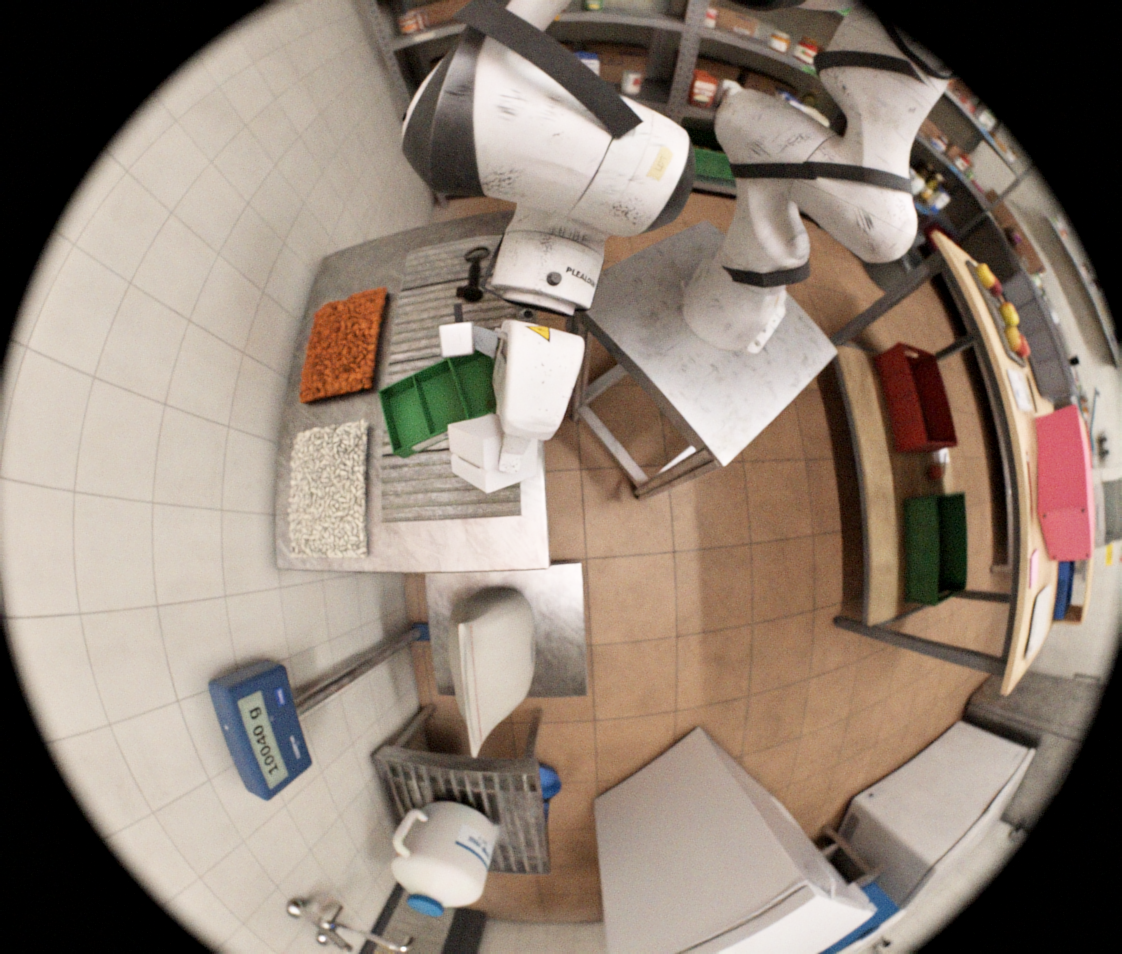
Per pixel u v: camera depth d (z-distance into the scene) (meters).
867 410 0.951
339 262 0.596
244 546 0.457
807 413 1.174
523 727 1.072
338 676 0.605
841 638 1.076
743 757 1.035
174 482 0.303
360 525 0.510
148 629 0.215
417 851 0.463
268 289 0.466
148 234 0.131
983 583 1.055
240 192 0.284
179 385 0.298
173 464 0.301
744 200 0.266
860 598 1.091
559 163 0.126
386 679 0.898
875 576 0.890
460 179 0.133
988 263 0.774
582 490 1.156
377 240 0.599
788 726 1.043
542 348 0.204
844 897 0.239
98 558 0.146
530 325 0.208
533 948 0.704
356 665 0.684
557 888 0.960
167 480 0.289
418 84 0.744
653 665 1.091
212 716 0.285
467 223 0.596
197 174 0.159
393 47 0.361
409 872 0.412
